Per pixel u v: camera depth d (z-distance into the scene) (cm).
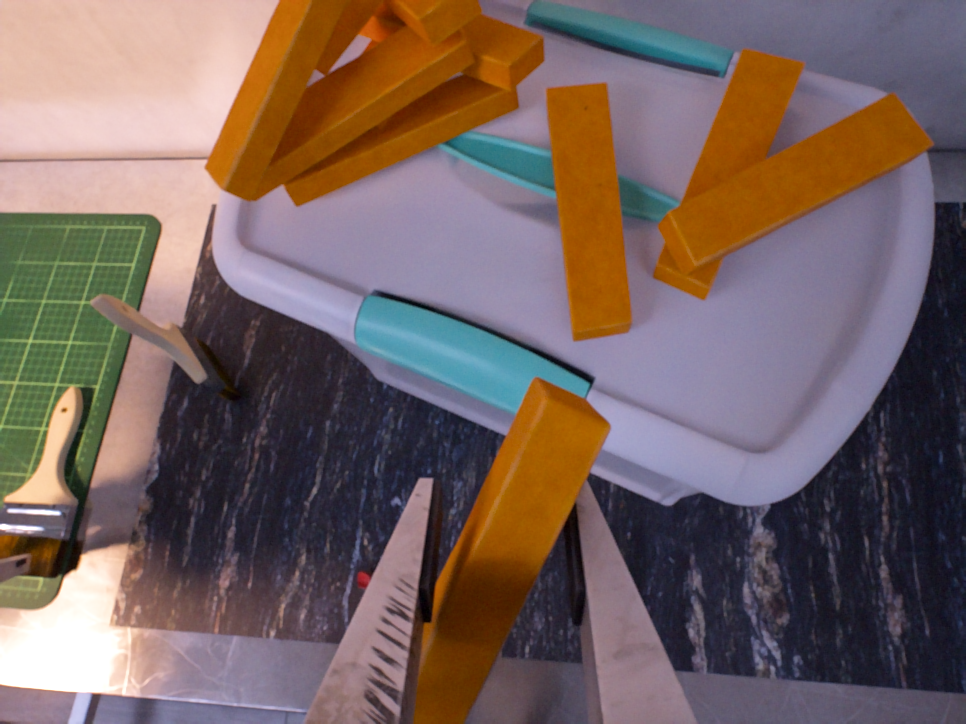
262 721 145.4
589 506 15.2
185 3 56.1
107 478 64.3
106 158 79.4
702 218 29.8
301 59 30.2
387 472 61.5
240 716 146.2
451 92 36.7
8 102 70.3
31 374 69.0
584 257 32.2
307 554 59.6
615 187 33.2
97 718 149.1
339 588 58.3
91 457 65.0
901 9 52.3
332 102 33.1
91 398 67.3
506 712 53.6
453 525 59.2
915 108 62.8
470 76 37.1
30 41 61.5
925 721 50.5
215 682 56.7
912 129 32.0
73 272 73.0
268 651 57.1
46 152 78.9
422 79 32.4
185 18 57.7
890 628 52.8
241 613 58.4
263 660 56.9
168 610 59.1
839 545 55.4
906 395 59.2
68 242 74.5
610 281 31.7
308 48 30.2
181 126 72.5
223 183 30.9
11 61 64.3
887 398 59.2
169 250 73.0
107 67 64.2
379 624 12.5
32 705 151.5
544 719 53.1
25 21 59.2
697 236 29.6
